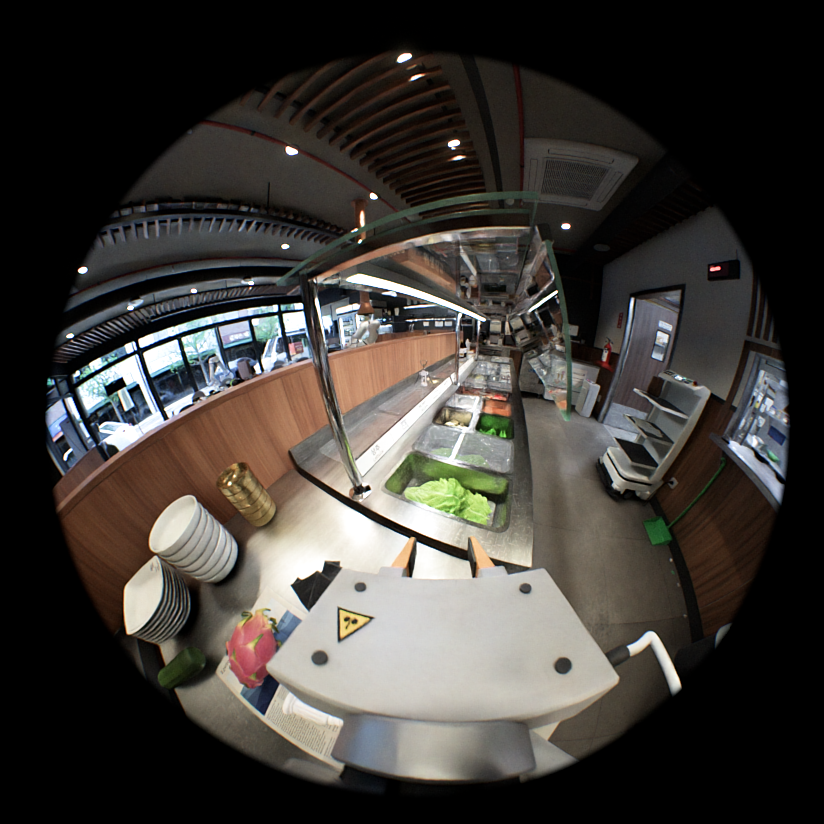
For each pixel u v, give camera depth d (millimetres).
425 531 326
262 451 399
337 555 276
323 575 220
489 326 3305
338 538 308
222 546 189
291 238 1472
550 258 93
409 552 114
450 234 104
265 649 84
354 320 3925
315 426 565
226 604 134
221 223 550
